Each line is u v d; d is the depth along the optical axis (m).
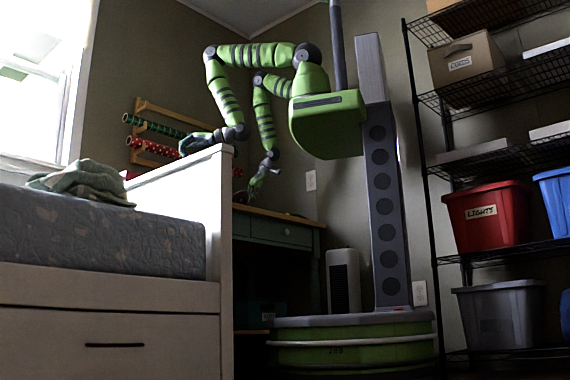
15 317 0.886
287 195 2.804
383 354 1.474
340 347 1.485
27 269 0.929
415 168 2.286
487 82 1.877
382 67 1.933
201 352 1.213
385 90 1.917
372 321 1.484
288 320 1.594
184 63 2.816
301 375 1.528
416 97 1.980
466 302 1.713
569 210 1.538
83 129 2.226
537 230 1.852
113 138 2.345
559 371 1.594
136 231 1.187
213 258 1.353
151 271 1.196
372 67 1.913
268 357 2.663
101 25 2.415
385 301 1.650
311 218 2.653
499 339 1.616
